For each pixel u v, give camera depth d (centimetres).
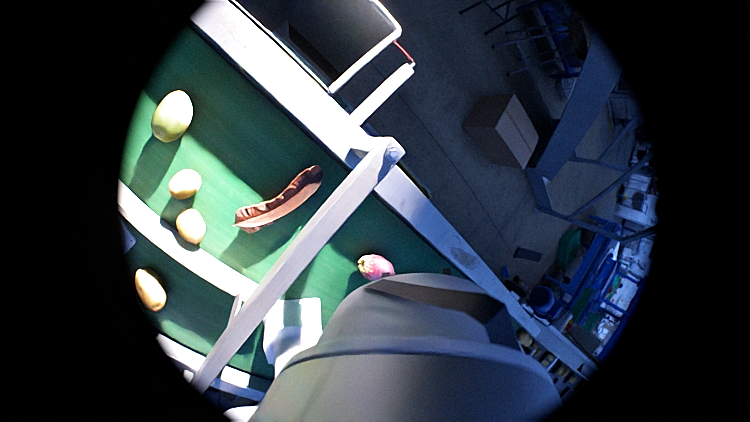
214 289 33.4
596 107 82.7
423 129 133.2
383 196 36.8
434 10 111.8
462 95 137.4
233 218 32.3
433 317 5.5
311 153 34.9
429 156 140.3
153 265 27.0
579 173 246.8
